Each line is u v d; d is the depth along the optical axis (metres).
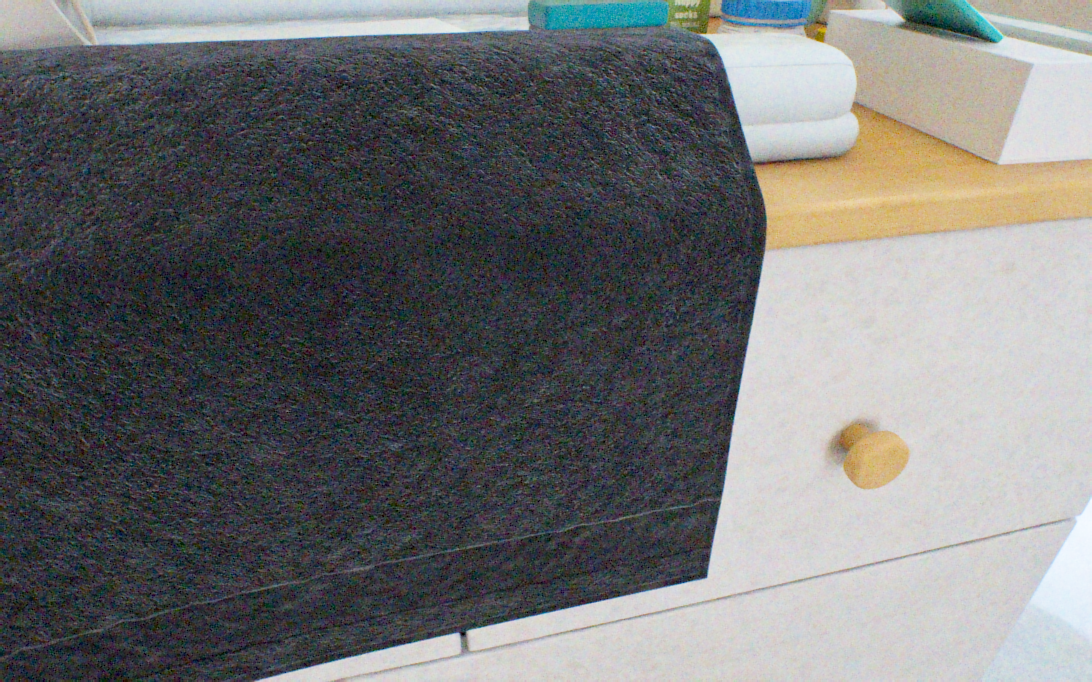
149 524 0.313
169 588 0.334
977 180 0.353
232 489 0.316
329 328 0.287
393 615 0.388
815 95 0.350
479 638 0.449
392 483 0.338
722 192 0.311
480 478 0.350
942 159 0.381
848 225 0.332
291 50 0.300
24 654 0.323
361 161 0.285
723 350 0.345
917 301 0.386
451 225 0.285
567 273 0.300
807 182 0.346
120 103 0.273
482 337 0.306
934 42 0.408
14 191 0.259
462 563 0.380
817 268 0.357
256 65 0.289
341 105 0.290
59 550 0.306
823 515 0.470
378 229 0.279
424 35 0.330
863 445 0.405
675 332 0.331
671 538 0.412
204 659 0.364
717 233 0.310
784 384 0.395
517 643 0.466
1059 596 1.215
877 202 0.330
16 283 0.251
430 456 0.335
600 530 0.393
